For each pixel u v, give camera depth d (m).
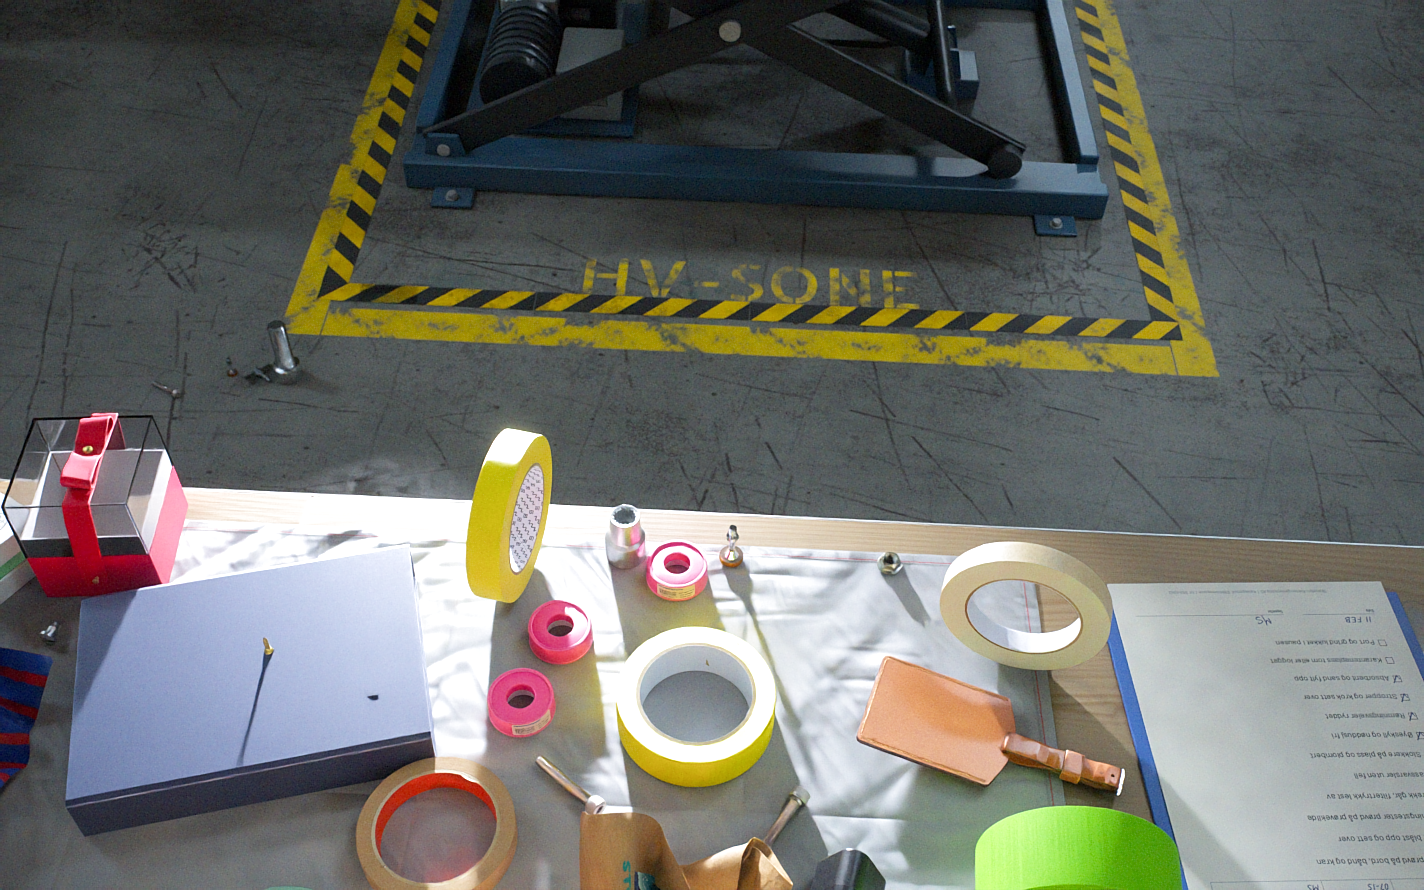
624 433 2.390
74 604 1.022
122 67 3.084
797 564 1.066
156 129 2.934
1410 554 1.092
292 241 2.704
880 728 0.954
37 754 0.939
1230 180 2.922
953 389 2.484
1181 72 3.193
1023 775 0.950
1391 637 1.032
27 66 3.076
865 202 2.810
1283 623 1.038
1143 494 2.331
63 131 2.920
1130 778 0.953
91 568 1.000
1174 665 1.010
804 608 1.038
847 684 0.995
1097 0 3.395
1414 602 1.060
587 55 2.932
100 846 0.897
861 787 0.941
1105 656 1.019
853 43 3.171
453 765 0.922
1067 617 1.042
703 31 2.603
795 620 1.031
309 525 1.078
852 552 1.075
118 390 2.423
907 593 1.050
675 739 0.926
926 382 2.494
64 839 0.899
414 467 2.324
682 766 0.917
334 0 3.295
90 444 0.981
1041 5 3.319
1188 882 0.899
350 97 3.032
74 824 0.906
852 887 0.844
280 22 3.224
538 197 2.817
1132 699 0.992
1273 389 2.507
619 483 2.314
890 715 0.962
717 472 2.336
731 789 0.937
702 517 1.096
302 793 0.923
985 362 2.532
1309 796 0.943
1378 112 3.107
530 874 0.892
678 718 0.972
